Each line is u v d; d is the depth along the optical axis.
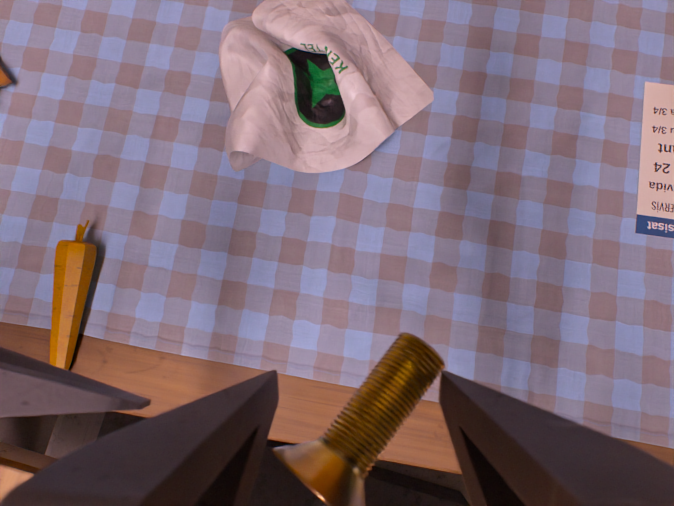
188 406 0.107
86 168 0.470
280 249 0.458
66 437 1.107
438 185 0.467
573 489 0.071
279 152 0.437
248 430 0.116
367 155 0.437
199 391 0.441
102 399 0.123
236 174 0.469
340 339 0.446
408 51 0.487
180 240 0.460
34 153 0.473
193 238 0.460
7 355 0.137
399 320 0.440
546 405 0.437
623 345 0.445
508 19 0.492
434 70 0.484
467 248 0.458
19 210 0.464
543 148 0.472
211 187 0.467
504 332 0.447
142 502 0.069
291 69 0.442
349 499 0.120
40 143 0.474
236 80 0.464
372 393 0.134
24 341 0.448
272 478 0.998
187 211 0.464
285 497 0.992
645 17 0.491
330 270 0.449
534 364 0.443
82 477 0.074
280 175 0.469
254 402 0.120
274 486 0.995
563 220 0.462
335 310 0.448
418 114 0.477
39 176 0.469
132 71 0.485
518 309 0.450
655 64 0.484
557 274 0.454
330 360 0.443
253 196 0.466
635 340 0.445
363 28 0.481
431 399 0.438
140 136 0.475
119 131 0.476
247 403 0.114
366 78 0.456
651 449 0.433
